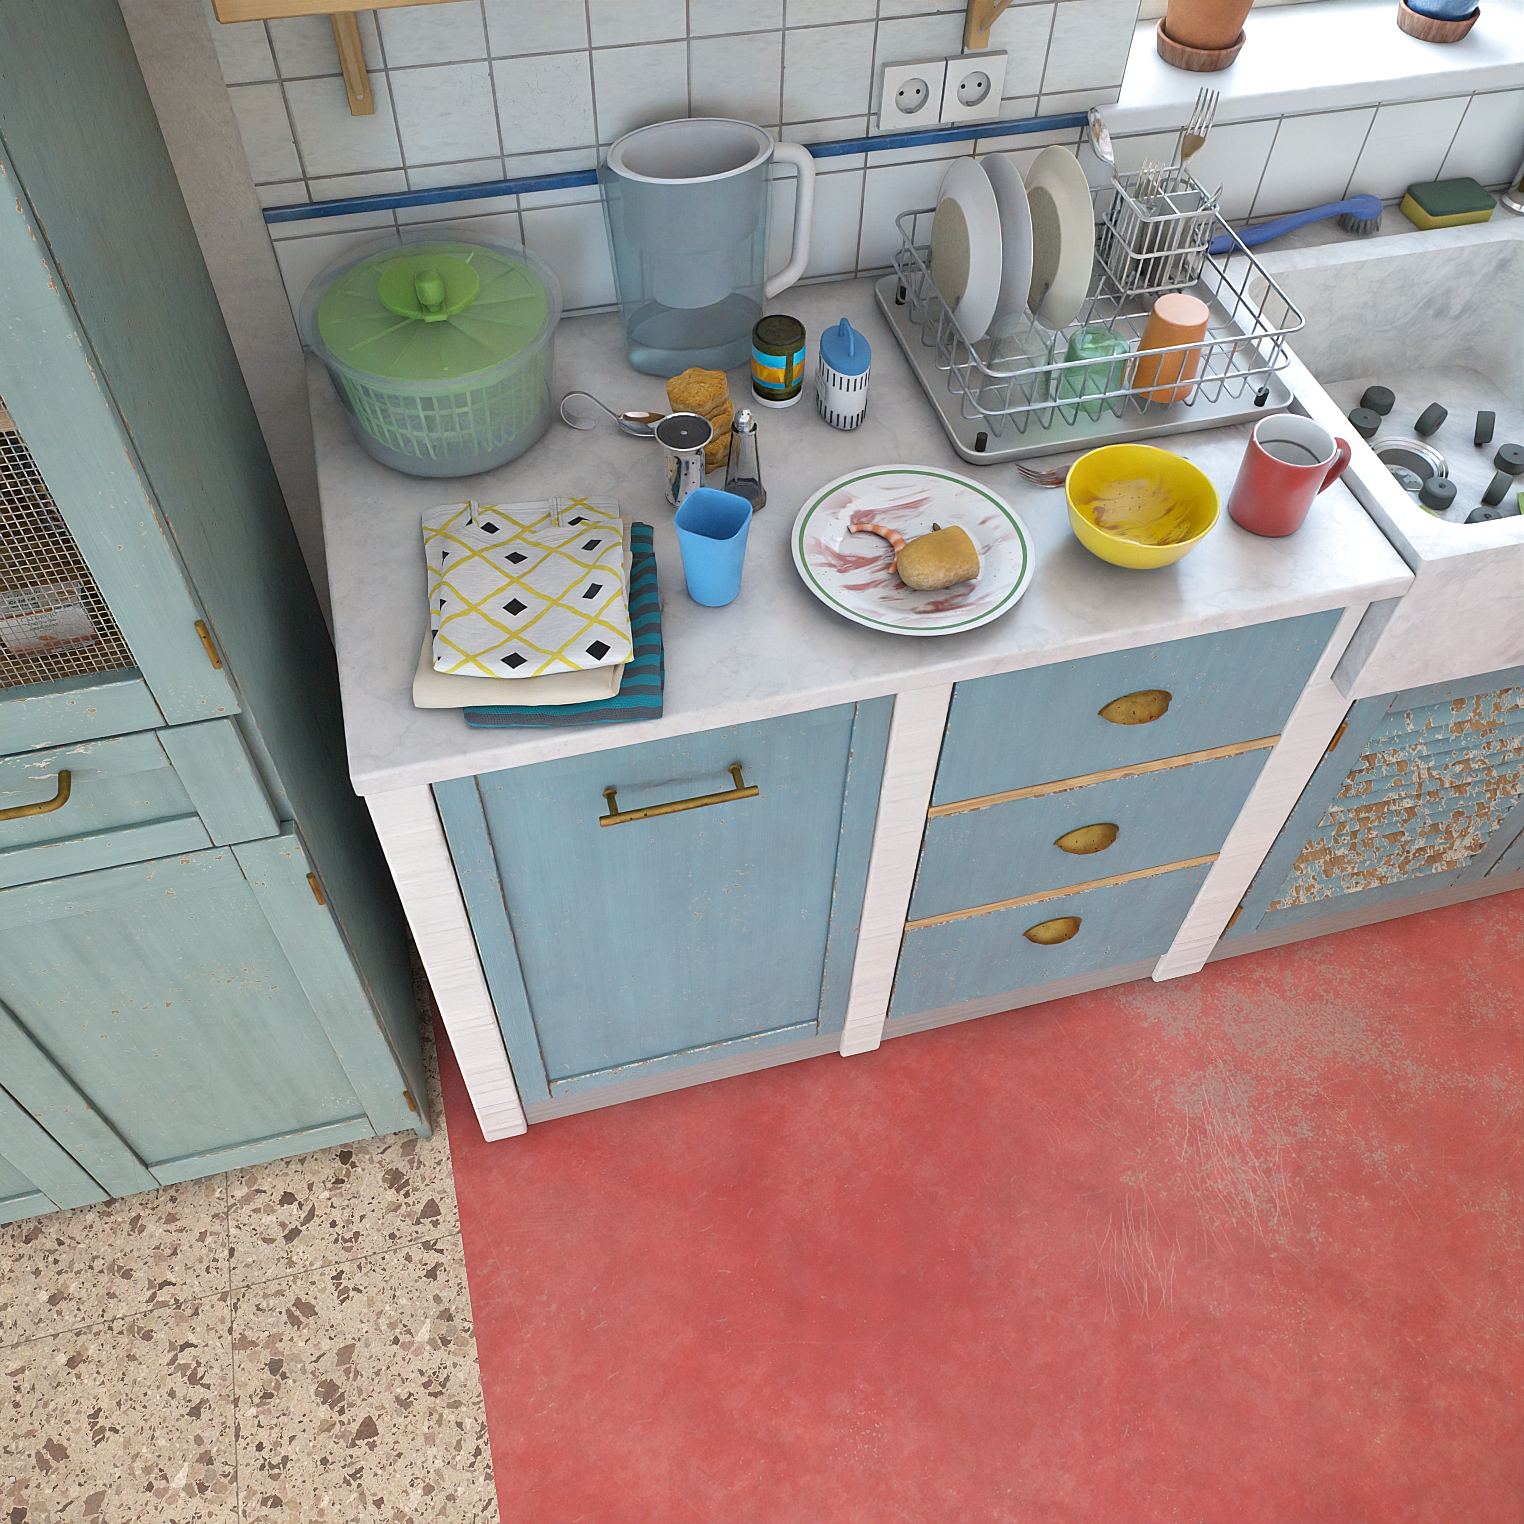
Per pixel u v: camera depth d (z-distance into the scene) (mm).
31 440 912
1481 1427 1740
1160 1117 1980
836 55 1444
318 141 1374
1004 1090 1999
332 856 1502
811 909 1668
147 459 982
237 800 1244
